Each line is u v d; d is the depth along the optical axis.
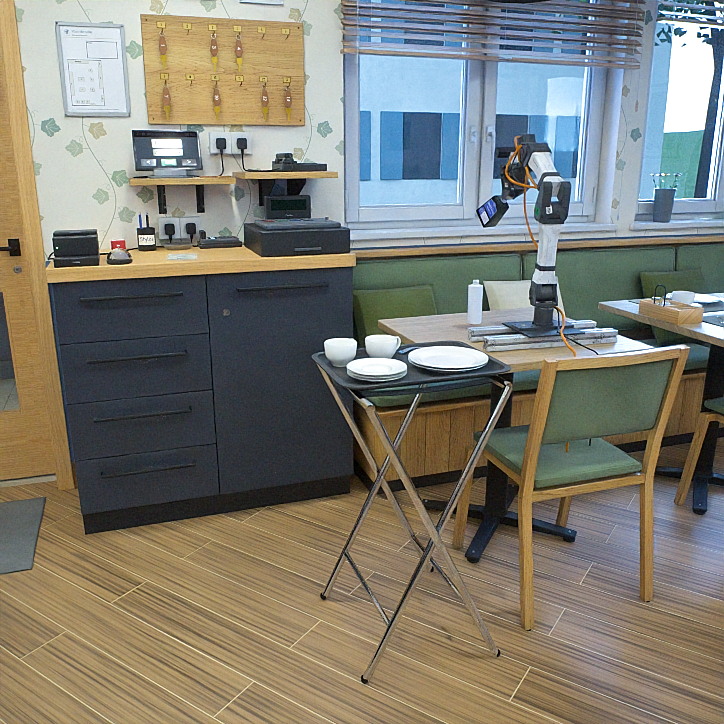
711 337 2.360
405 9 2.767
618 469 2.040
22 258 2.759
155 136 2.605
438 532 1.743
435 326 2.506
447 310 3.154
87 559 2.383
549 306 2.240
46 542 2.489
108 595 2.184
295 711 1.719
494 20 2.907
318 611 2.108
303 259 2.463
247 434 2.595
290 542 2.493
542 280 2.217
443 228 3.203
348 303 2.587
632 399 1.935
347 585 2.238
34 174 2.544
